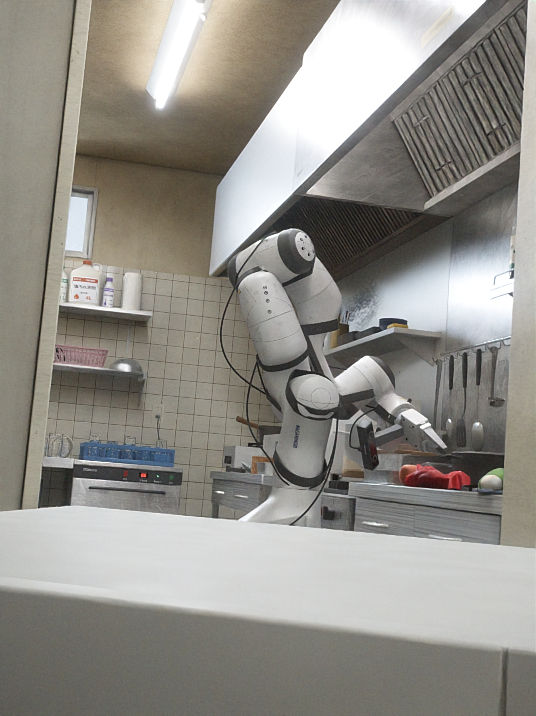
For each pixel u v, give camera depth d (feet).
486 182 11.206
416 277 13.746
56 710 0.937
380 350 14.313
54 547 1.362
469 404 11.618
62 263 5.309
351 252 15.753
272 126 13.833
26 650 0.951
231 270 7.469
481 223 11.822
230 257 16.209
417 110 11.903
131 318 19.925
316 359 7.729
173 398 20.256
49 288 5.280
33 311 5.275
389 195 12.474
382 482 8.858
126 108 17.436
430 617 0.995
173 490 18.123
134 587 1.051
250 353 20.721
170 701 0.909
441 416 12.376
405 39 8.677
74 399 19.794
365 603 1.057
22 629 0.954
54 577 1.081
